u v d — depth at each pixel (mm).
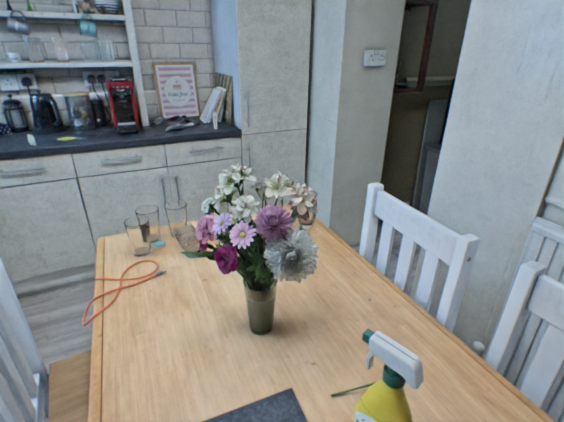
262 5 2063
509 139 1237
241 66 2146
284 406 719
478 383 779
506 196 1284
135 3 2237
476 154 1361
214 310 979
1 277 971
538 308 758
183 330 910
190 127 2324
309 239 746
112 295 1031
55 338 1854
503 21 1185
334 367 812
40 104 2058
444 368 814
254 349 857
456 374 799
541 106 1126
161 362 819
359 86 2185
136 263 1174
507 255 1321
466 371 807
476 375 797
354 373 798
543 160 1151
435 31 2597
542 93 1118
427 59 2414
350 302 1016
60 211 2018
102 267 1162
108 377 781
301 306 998
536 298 758
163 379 778
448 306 933
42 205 1965
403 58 2565
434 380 784
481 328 1482
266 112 2334
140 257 1213
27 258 2038
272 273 802
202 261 1196
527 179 1207
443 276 1618
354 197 2531
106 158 2012
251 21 2070
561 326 722
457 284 900
